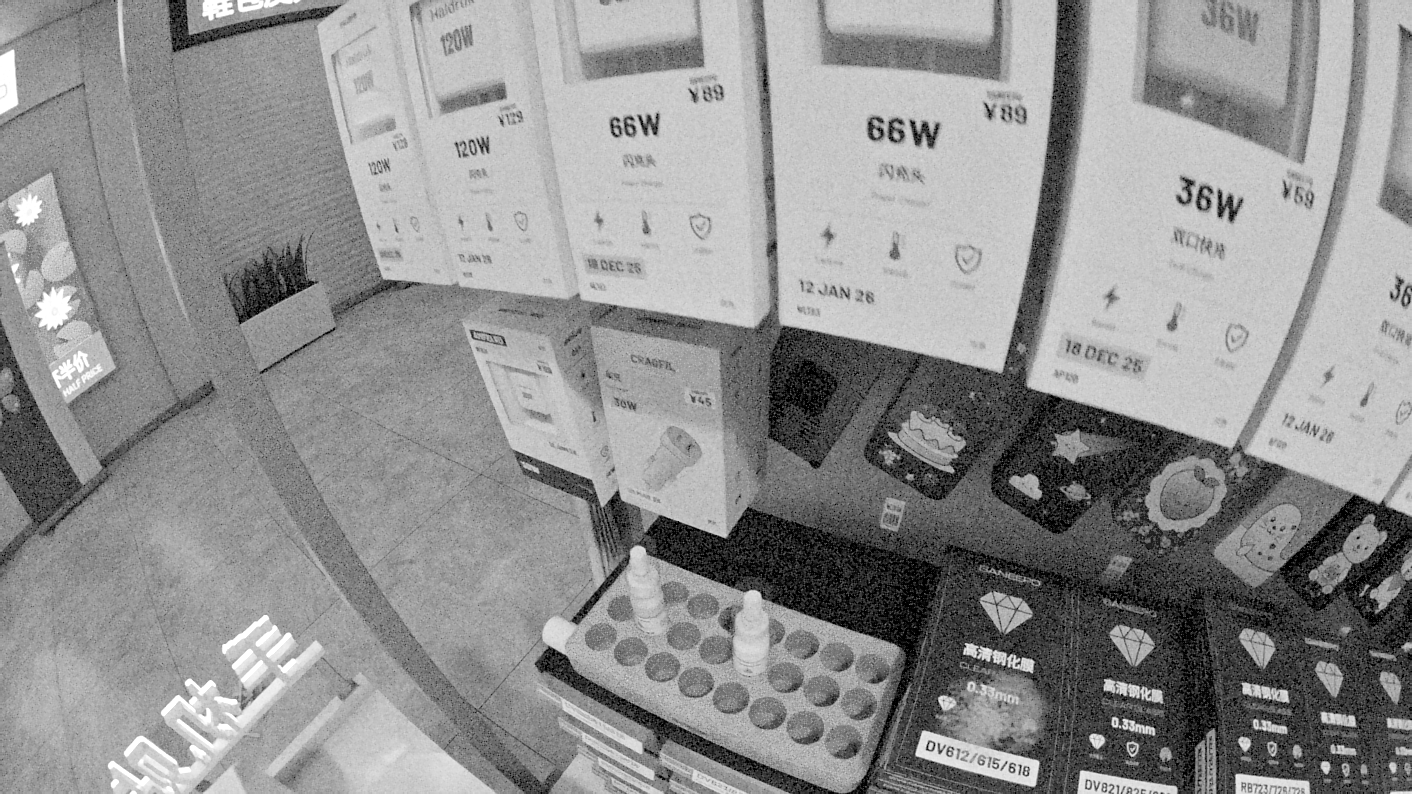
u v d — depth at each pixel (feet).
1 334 4.015
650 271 0.696
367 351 11.161
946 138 0.436
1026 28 0.326
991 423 1.069
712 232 0.616
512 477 7.109
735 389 1.062
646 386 1.091
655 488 1.264
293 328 11.470
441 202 0.807
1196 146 0.291
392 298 14.317
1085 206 0.389
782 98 0.488
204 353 0.711
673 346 0.998
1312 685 0.591
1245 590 1.126
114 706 3.284
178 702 1.024
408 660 1.356
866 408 1.582
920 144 0.453
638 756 1.434
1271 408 0.362
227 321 0.741
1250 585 0.845
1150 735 0.713
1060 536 1.450
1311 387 0.317
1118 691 0.815
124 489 6.999
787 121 0.503
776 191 0.565
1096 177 0.367
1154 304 0.399
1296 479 0.686
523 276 0.821
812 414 1.287
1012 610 1.037
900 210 0.509
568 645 1.189
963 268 0.513
